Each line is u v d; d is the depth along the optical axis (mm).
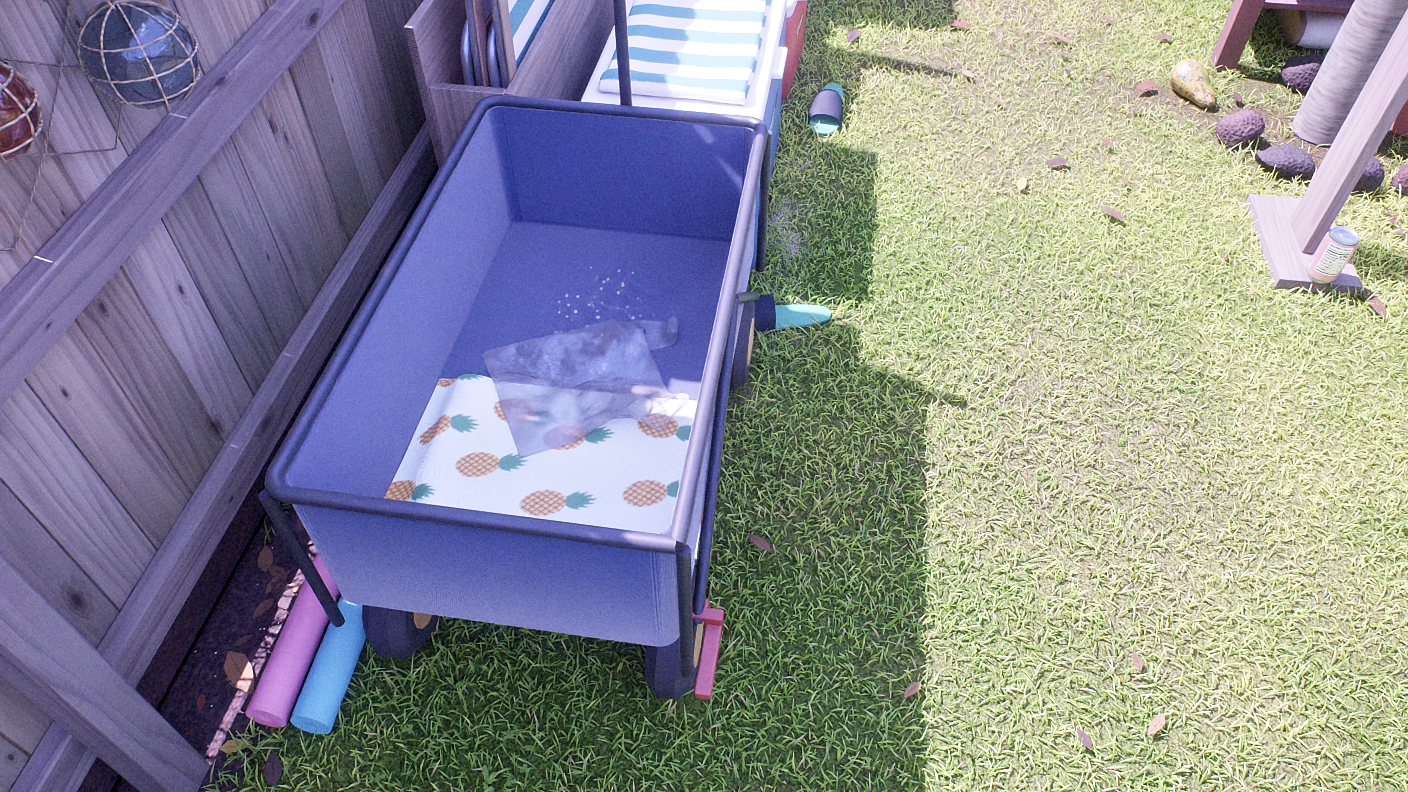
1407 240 2321
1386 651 1625
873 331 2132
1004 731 1534
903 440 1927
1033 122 2670
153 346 1415
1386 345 2076
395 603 1369
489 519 1149
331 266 1902
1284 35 2967
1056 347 2099
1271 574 1723
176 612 1475
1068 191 2444
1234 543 1750
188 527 1498
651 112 1733
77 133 1226
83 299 1217
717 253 1891
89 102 1240
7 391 1117
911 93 2777
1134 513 1811
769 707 1560
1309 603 1674
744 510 1816
